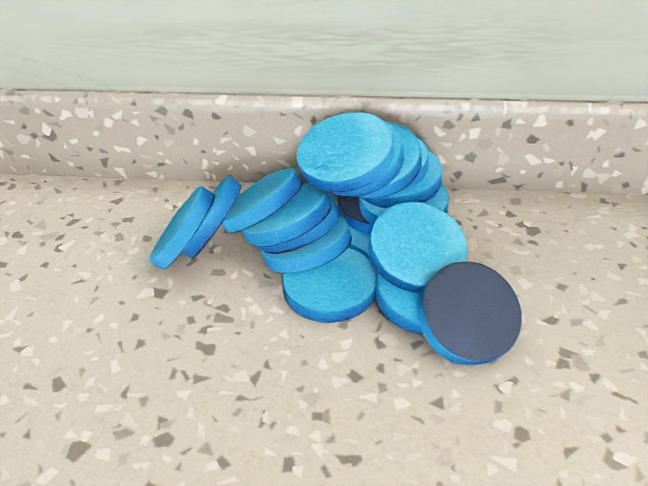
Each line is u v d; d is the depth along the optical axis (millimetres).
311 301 502
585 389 451
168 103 595
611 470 405
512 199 612
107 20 558
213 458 419
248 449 423
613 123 567
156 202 622
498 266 545
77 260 563
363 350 481
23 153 644
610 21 522
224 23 551
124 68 587
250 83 586
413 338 489
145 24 558
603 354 473
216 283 538
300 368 471
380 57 559
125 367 475
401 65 562
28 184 650
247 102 588
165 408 448
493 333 468
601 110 563
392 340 488
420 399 448
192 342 491
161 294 530
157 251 528
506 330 471
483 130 583
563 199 610
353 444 424
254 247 570
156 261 522
